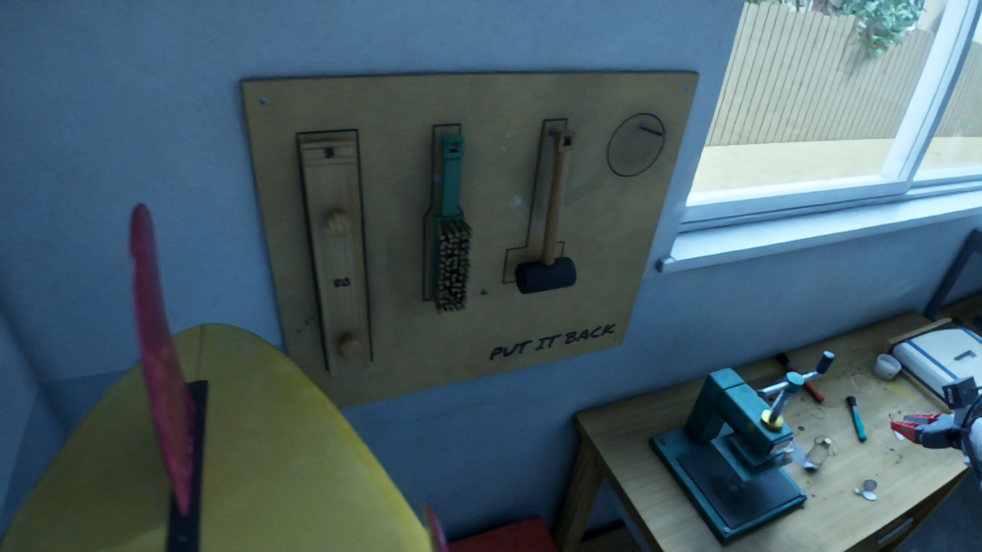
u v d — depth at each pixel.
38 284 0.668
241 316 0.821
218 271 0.764
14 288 0.657
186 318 0.786
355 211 0.754
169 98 0.614
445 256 0.821
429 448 1.184
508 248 0.929
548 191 0.892
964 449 0.817
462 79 0.729
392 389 1.018
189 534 0.393
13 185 0.591
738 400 1.103
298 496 0.435
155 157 0.645
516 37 0.736
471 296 0.960
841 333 1.676
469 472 1.298
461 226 0.796
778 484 1.143
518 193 0.871
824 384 1.468
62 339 0.724
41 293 0.676
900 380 1.500
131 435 0.474
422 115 0.737
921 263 1.646
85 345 0.744
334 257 0.781
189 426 0.467
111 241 0.679
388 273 0.864
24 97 0.546
